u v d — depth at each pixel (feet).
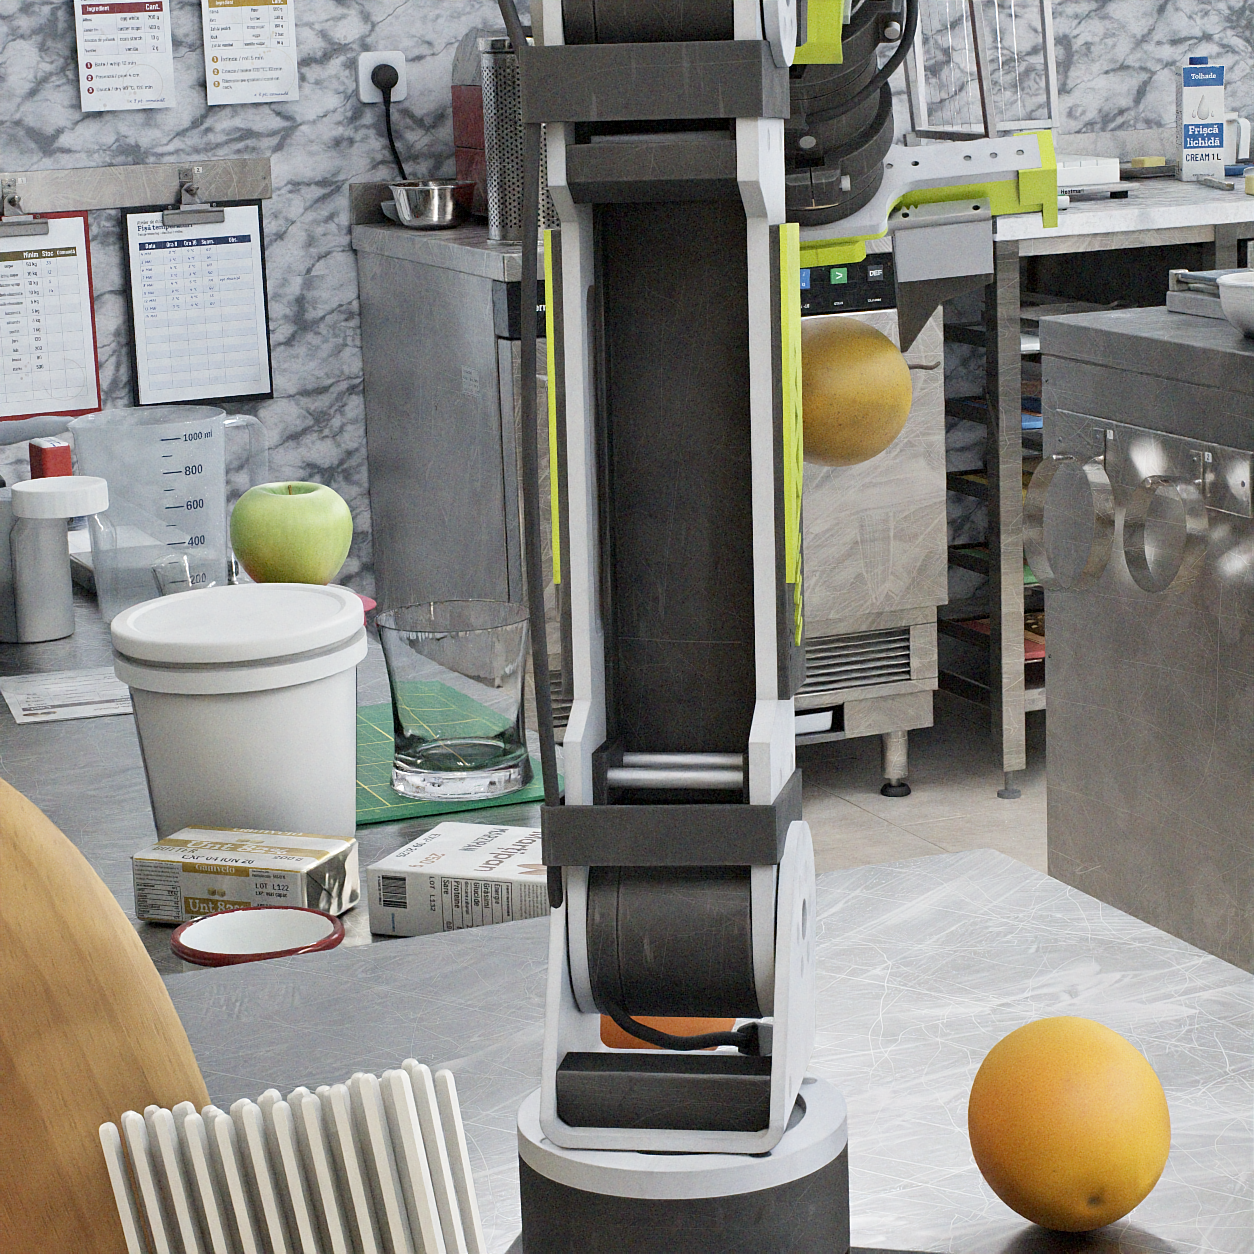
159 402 16.715
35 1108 1.220
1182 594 10.962
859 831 15.979
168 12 16.384
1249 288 10.654
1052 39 17.432
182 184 16.653
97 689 7.102
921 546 16.090
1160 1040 3.971
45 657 7.471
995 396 16.049
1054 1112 3.296
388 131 16.952
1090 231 16.000
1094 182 16.744
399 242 16.286
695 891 2.952
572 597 2.982
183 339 16.707
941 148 4.060
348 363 17.200
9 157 16.314
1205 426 10.711
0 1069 1.224
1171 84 18.852
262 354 16.885
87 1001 1.218
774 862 2.921
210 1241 1.181
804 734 16.306
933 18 18.181
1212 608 10.797
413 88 17.074
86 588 8.209
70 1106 1.216
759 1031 3.109
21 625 7.625
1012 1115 3.316
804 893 3.025
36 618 7.627
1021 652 16.331
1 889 1.230
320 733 5.601
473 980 4.305
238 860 5.262
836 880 4.704
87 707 6.931
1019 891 4.615
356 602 5.695
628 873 2.970
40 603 7.624
